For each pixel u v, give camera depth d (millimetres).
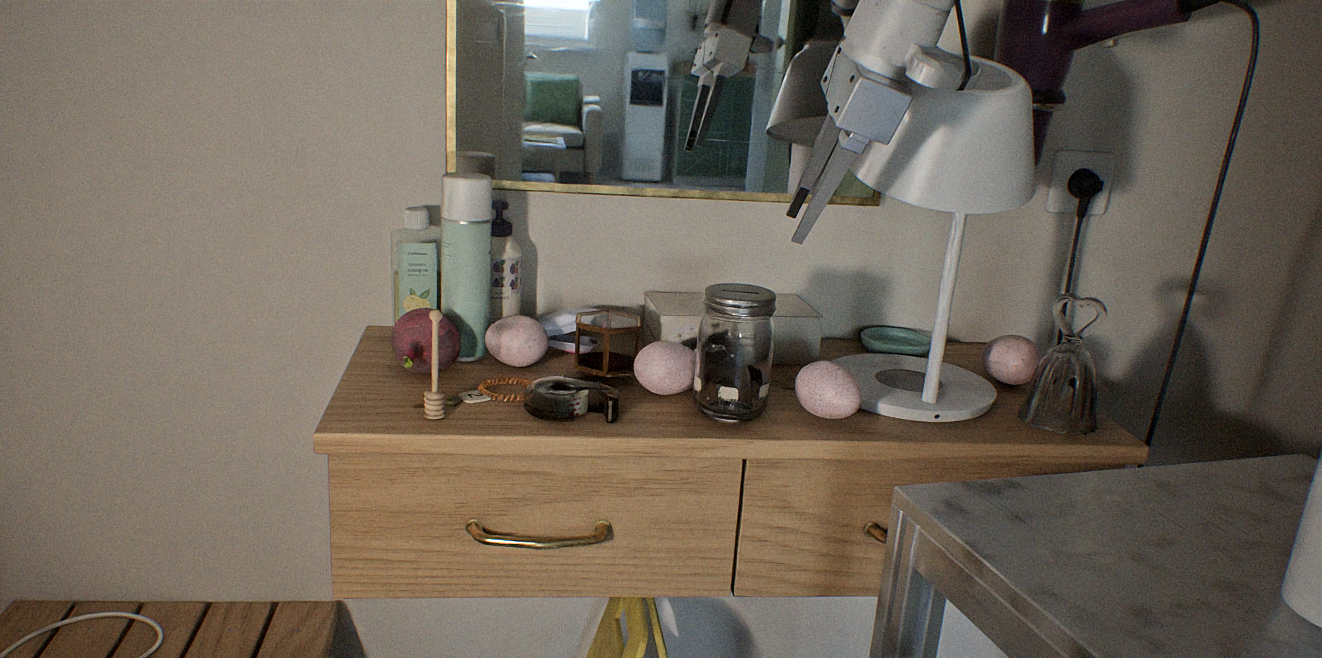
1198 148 1358
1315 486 686
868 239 1347
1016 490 860
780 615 1511
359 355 1191
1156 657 634
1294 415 1503
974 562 750
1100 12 1119
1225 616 685
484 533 1015
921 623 865
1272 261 1421
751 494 1061
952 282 1070
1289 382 1484
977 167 1019
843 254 1349
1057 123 1327
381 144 1242
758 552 1083
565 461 1026
